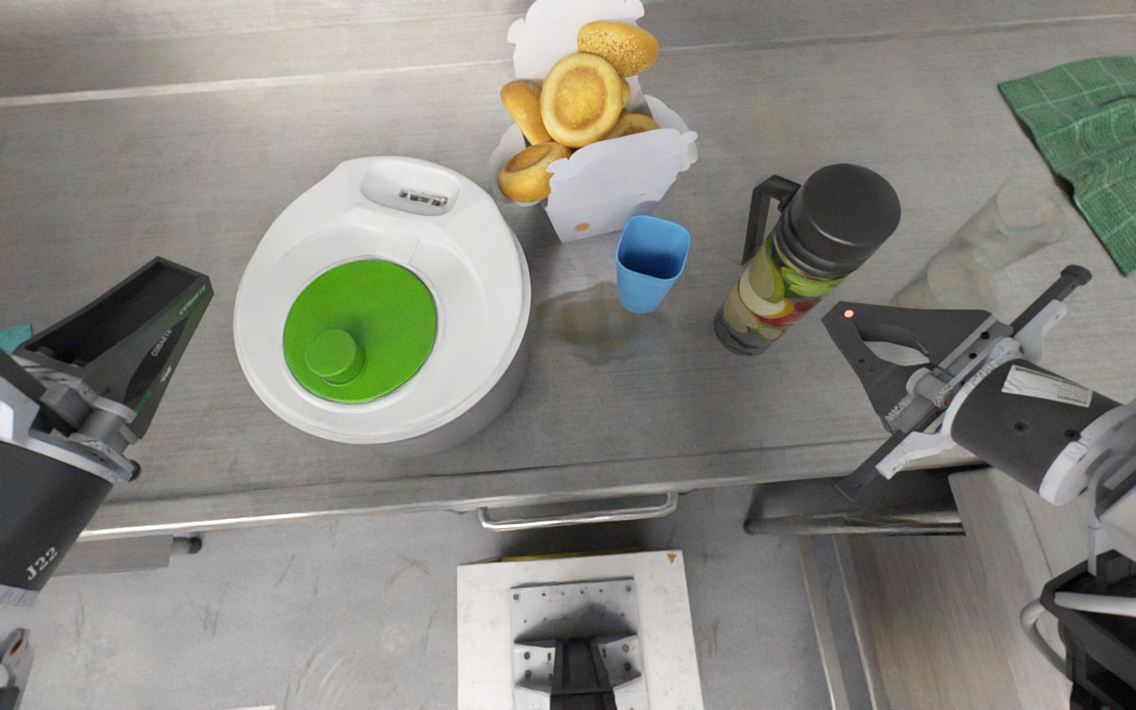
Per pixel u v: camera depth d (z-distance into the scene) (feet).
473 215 1.434
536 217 2.018
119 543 3.397
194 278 0.904
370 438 1.332
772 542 4.263
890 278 1.912
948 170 2.063
